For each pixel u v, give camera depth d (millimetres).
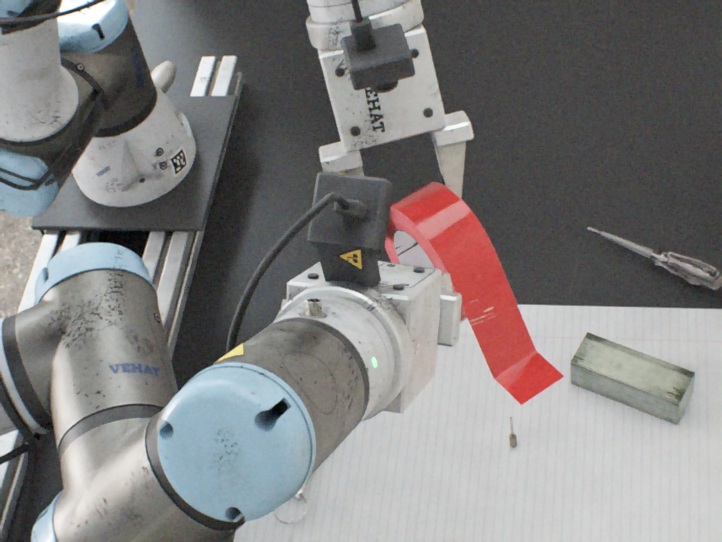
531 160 1305
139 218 1272
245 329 1230
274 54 1457
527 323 1187
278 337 568
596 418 1117
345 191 633
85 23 1145
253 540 1094
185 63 1470
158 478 548
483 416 1135
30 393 628
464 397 1149
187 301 1260
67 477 590
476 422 1132
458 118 823
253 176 1347
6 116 1054
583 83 1360
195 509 548
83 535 568
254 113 1404
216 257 1289
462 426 1132
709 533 1036
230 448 514
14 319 643
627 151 1295
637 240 1226
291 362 545
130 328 628
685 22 1395
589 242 1233
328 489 1113
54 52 1022
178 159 1278
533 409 1131
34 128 1062
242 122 1398
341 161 816
